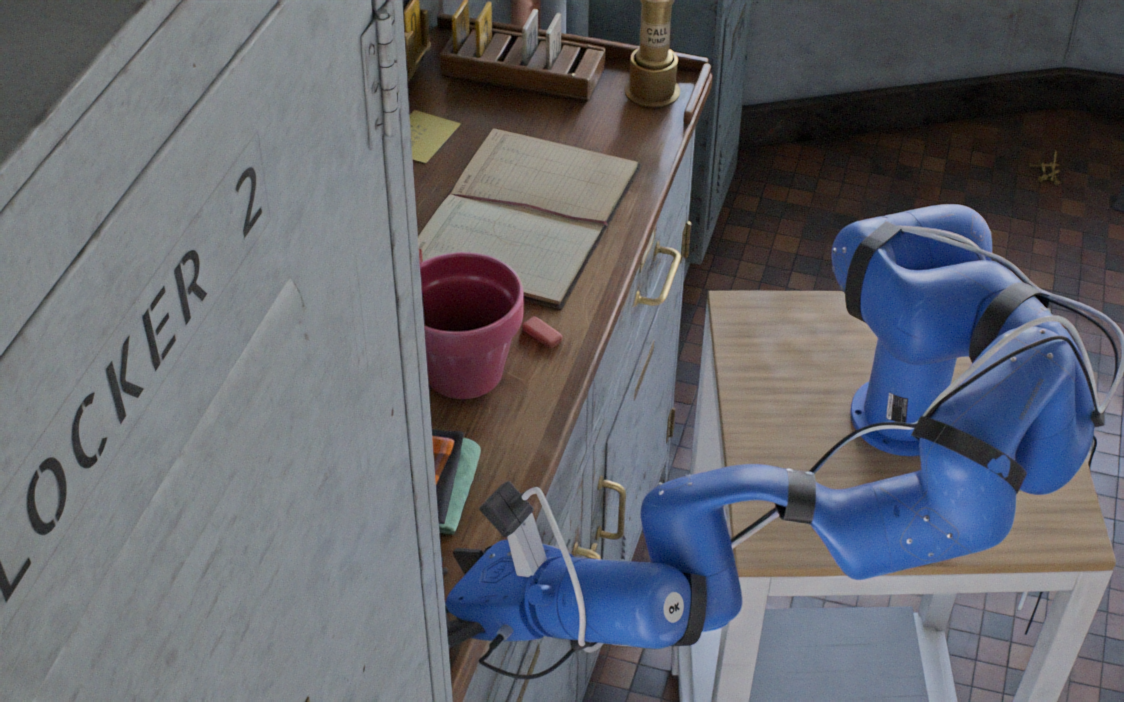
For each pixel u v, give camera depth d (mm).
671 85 2249
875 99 3645
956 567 1744
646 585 1361
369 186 829
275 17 667
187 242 633
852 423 1898
